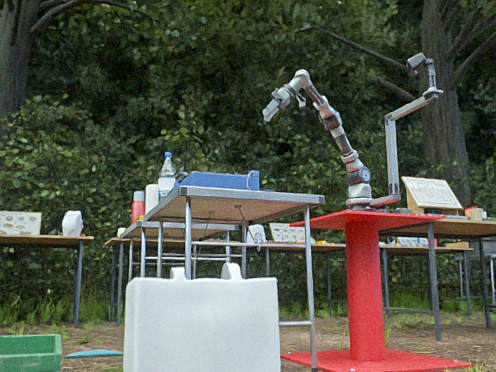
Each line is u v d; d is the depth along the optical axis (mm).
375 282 2231
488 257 6036
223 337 1002
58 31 9563
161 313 978
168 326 973
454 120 7661
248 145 9253
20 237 4088
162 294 992
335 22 9348
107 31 9397
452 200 3925
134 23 9278
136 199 3437
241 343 1013
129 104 9312
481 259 4034
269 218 2495
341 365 2043
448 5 7858
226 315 1019
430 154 7738
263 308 1052
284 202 2007
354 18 9086
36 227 4655
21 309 4831
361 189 2329
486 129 11619
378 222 2321
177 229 2883
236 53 8590
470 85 11671
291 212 2262
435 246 5607
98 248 5444
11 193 5493
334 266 6522
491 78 10652
